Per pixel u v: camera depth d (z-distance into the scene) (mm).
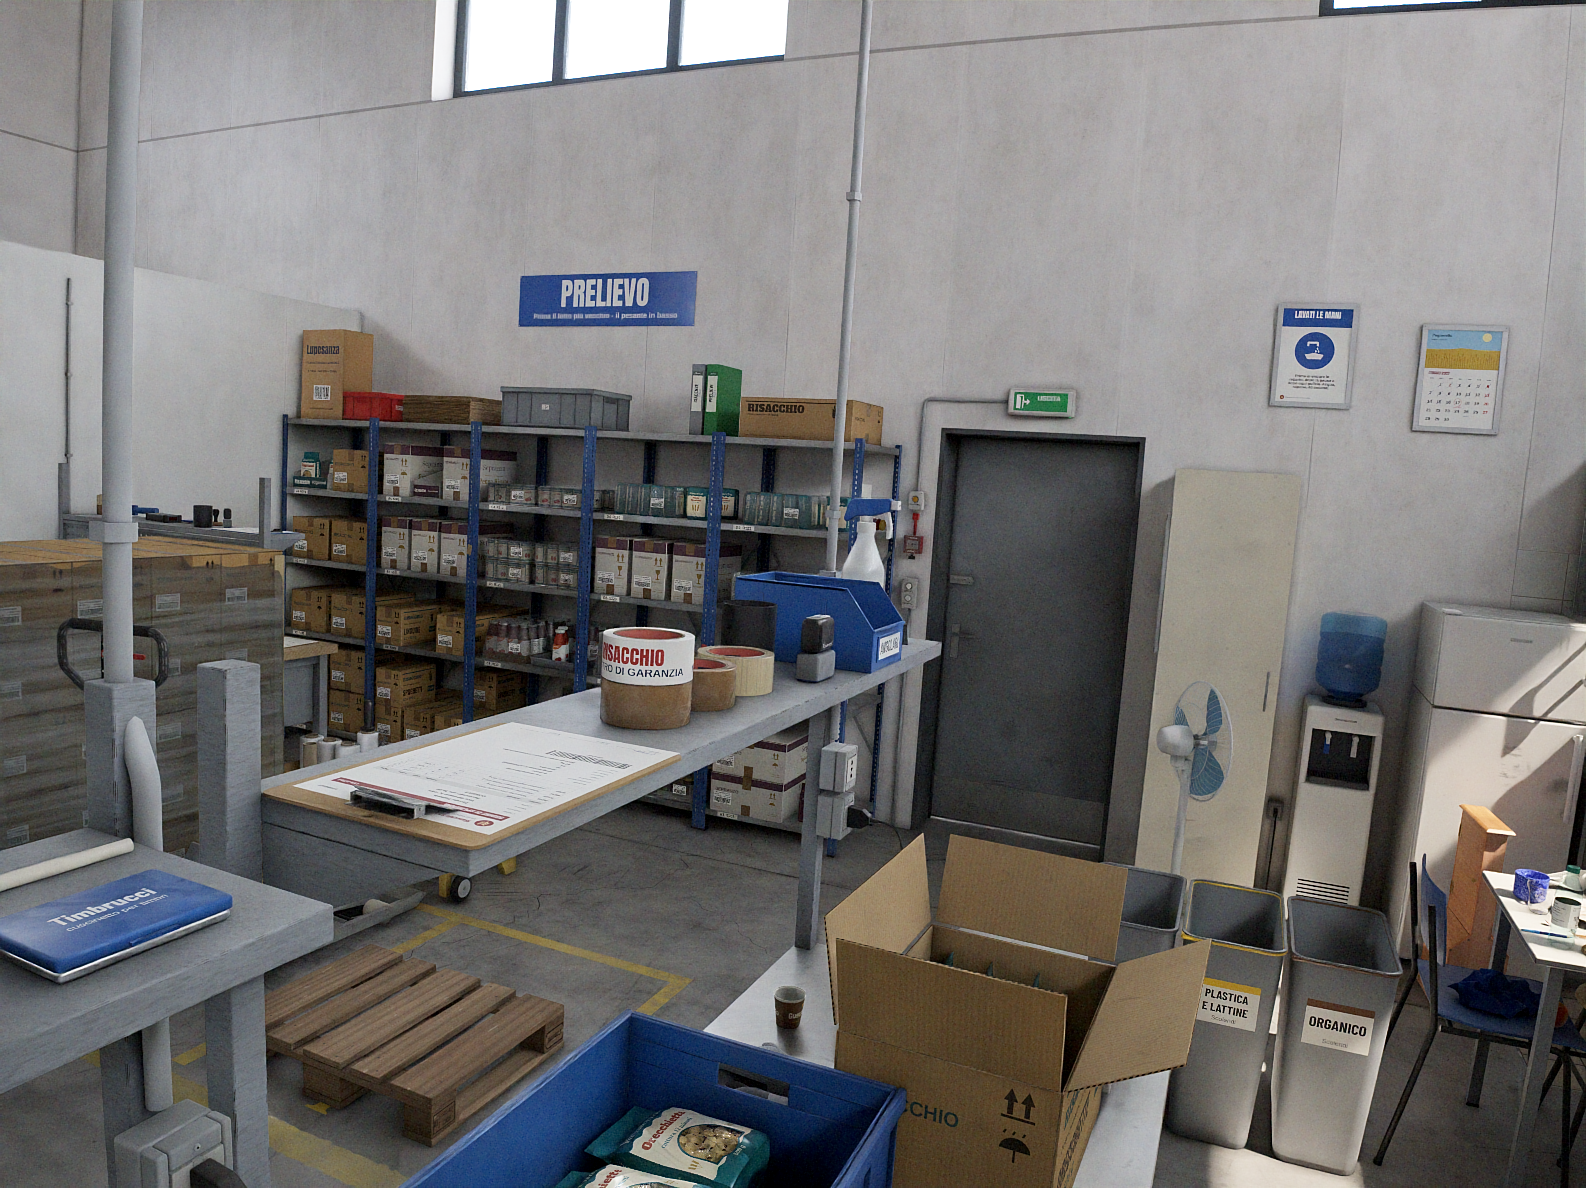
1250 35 4671
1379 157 4511
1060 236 5080
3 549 3754
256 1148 896
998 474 5555
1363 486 4649
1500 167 4330
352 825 834
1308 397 4703
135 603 3765
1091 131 4982
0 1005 513
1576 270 4253
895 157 5367
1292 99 4627
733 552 5576
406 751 1019
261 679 4314
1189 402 4912
